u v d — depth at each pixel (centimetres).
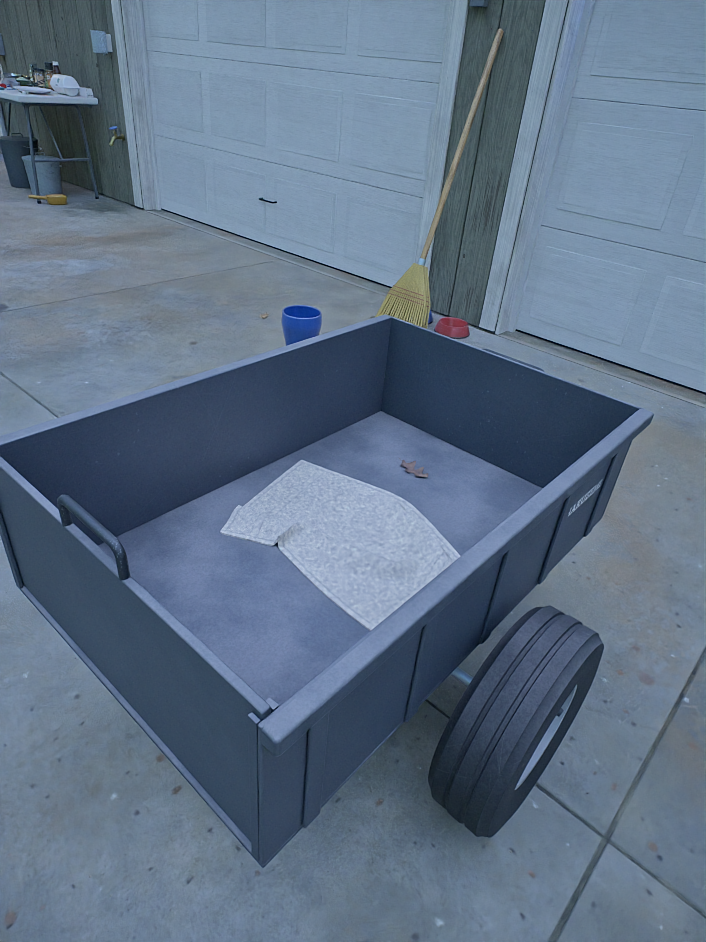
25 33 520.3
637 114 258.3
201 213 474.1
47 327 284.9
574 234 292.6
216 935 94.7
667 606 163.0
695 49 237.8
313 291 361.7
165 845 104.6
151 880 100.1
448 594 77.7
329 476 146.5
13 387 234.4
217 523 129.3
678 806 117.7
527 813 114.1
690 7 234.3
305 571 118.6
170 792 112.0
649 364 291.8
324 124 365.8
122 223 459.0
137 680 84.6
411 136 330.6
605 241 284.5
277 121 389.2
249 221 440.6
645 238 272.9
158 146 478.7
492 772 89.9
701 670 145.9
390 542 127.8
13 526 99.2
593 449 110.8
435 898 101.2
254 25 374.0
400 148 337.6
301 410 150.0
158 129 471.1
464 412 157.2
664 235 267.6
